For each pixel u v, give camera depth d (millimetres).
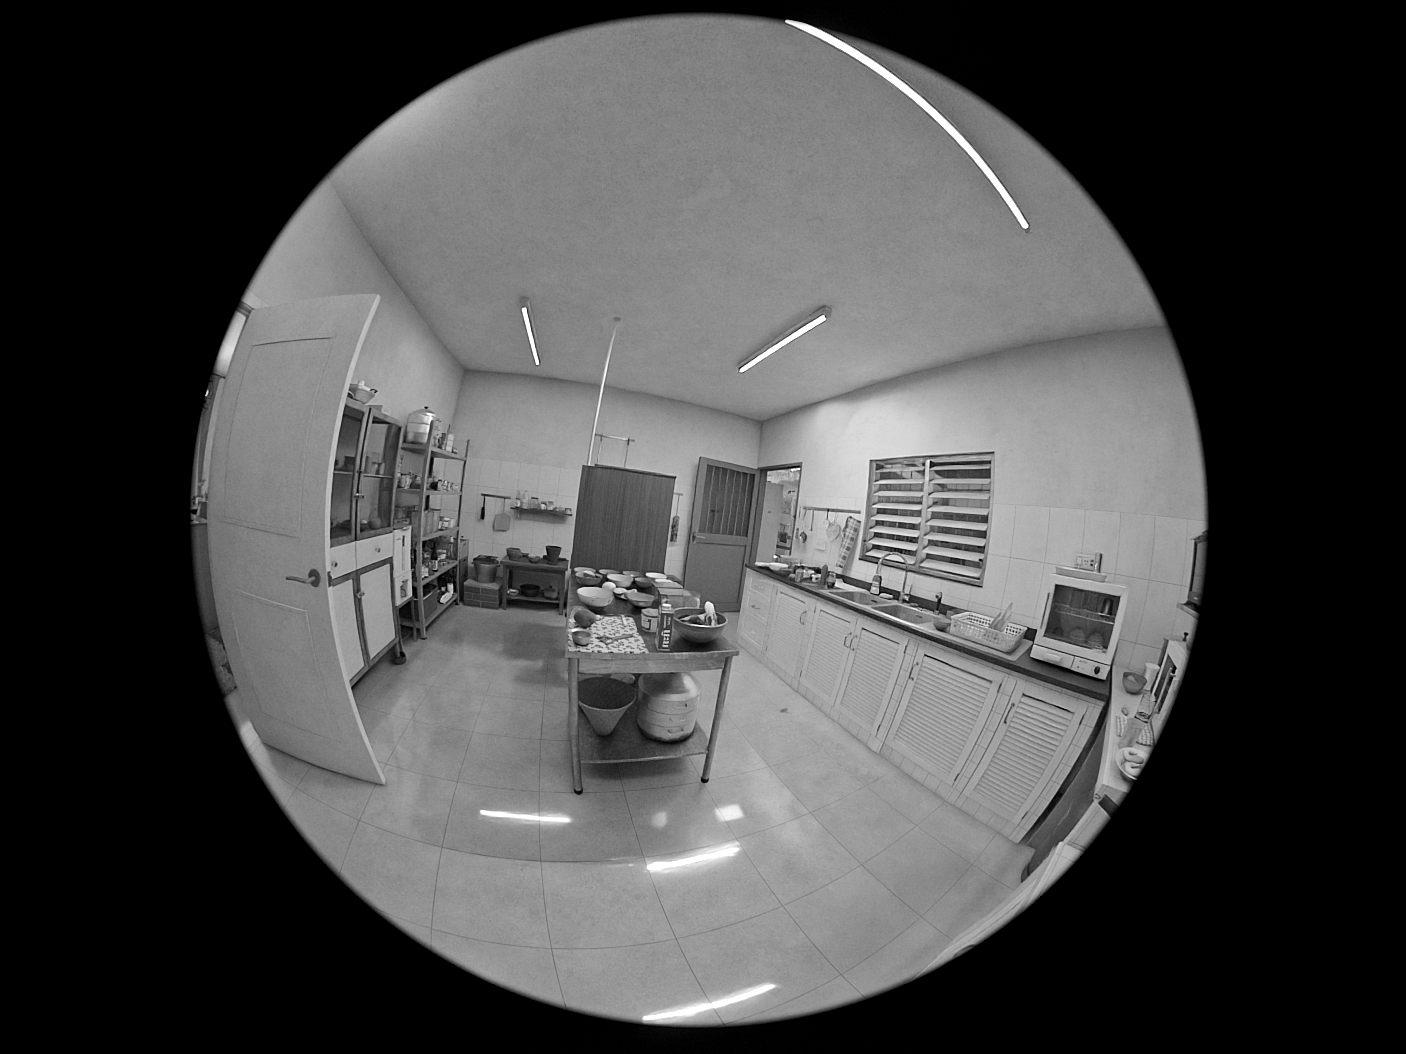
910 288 1263
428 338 2024
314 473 550
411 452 2272
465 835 627
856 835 891
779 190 872
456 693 1530
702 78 344
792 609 2605
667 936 433
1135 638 496
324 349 493
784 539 6436
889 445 2461
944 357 1801
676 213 1090
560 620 3223
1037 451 1248
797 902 576
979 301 1099
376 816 449
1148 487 511
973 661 1132
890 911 422
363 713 940
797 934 422
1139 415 518
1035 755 641
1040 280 686
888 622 1667
